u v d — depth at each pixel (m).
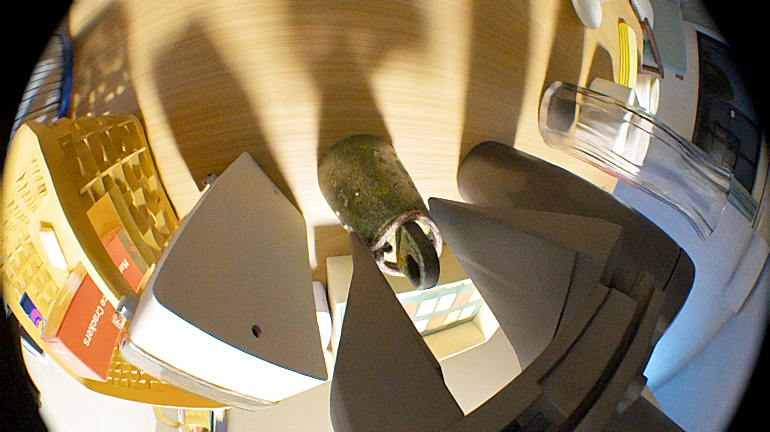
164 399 0.097
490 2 0.103
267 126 0.119
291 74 0.106
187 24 0.056
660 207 1.248
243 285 0.063
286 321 0.074
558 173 0.113
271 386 0.062
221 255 0.060
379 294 0.053
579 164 0.252
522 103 0.167
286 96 0.113
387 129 0.148
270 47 0.091
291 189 0.148
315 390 0.741
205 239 0.056
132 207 0.067
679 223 0.997
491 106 0.161
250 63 0.092
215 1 0.056
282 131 0.124
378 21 0.101
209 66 0.081
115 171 0.051
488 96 0.155
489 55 0.133
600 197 0.087
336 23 0.095
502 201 0.142
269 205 0.116
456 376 0.835
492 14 0.110
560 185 0.107
